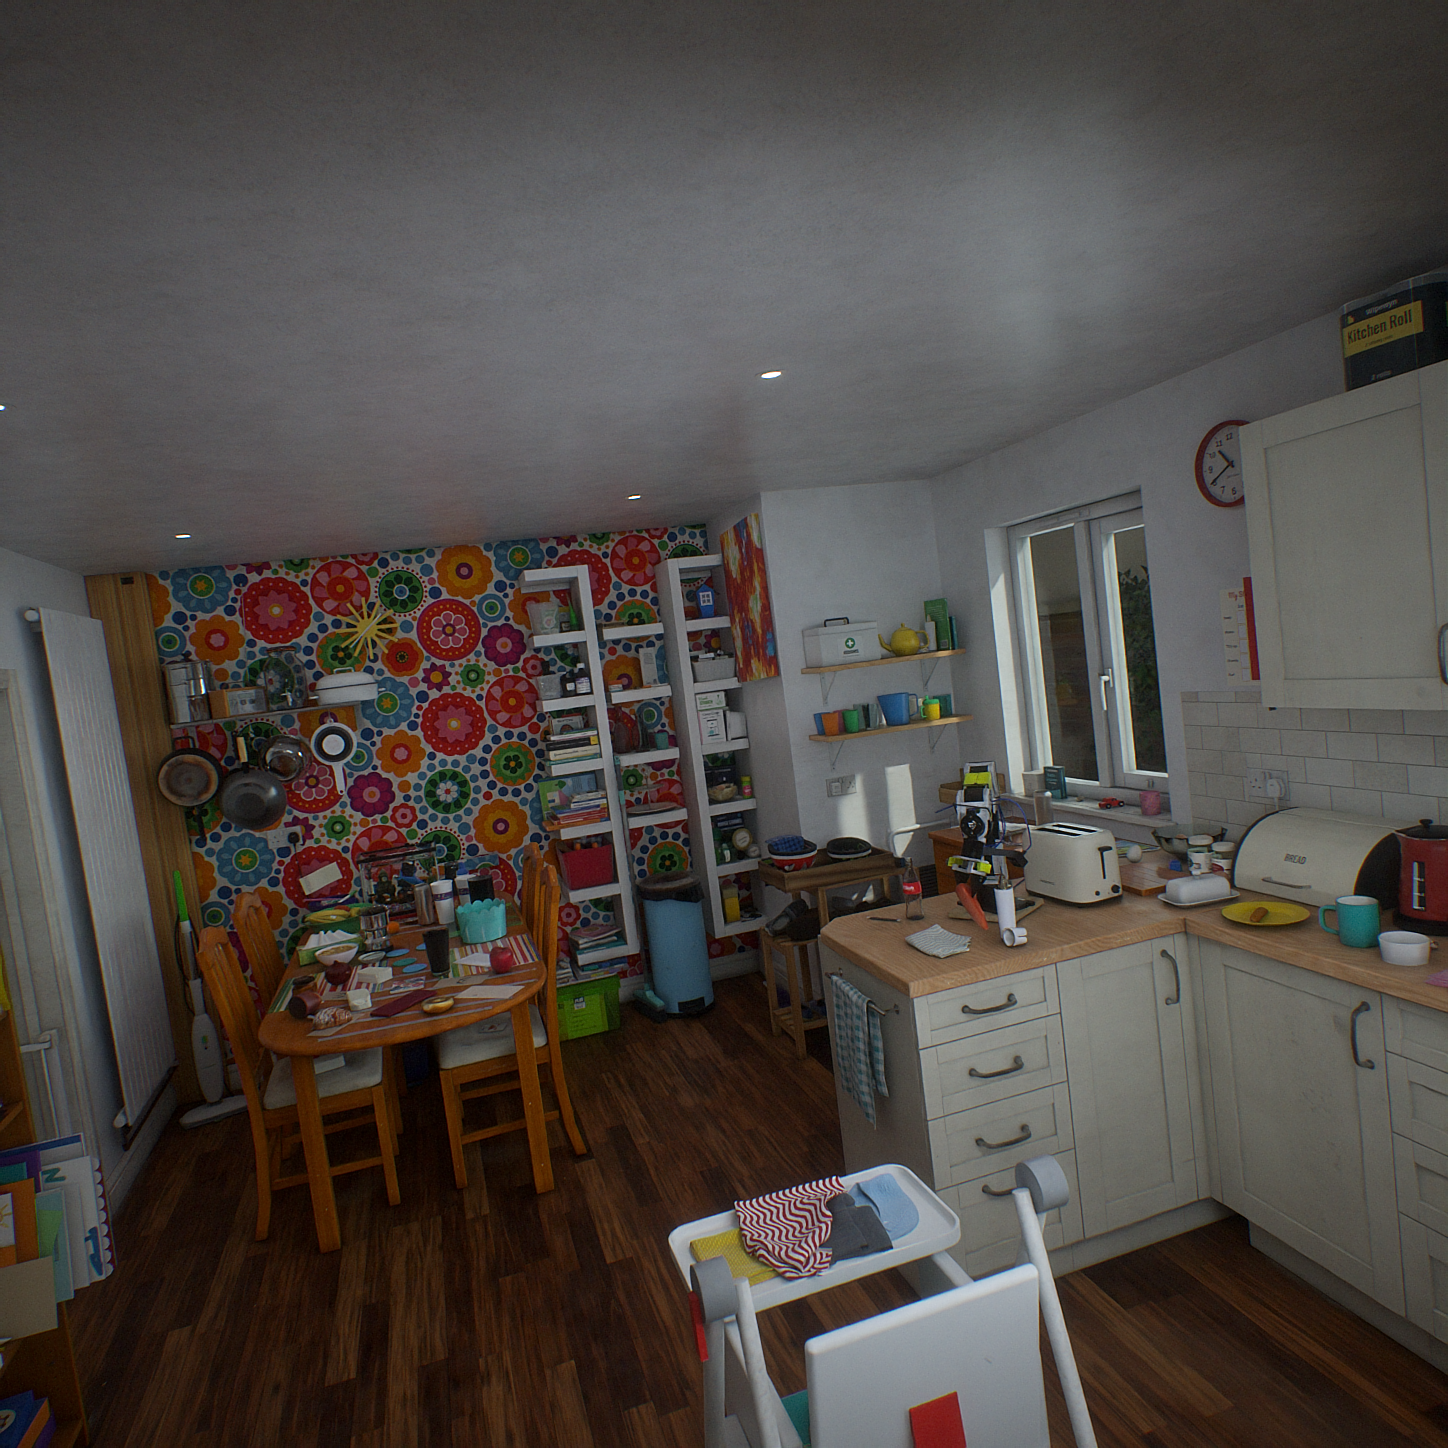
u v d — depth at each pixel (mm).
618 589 5007
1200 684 3164
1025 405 3227
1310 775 2811
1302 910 2396
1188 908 2574
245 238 1422
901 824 4574
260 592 4520
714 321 2031
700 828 4908
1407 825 2418
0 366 1788
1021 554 4193
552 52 1086
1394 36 1271
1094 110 1363
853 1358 1246
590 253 1623
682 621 4824
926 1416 1294
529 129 1233
